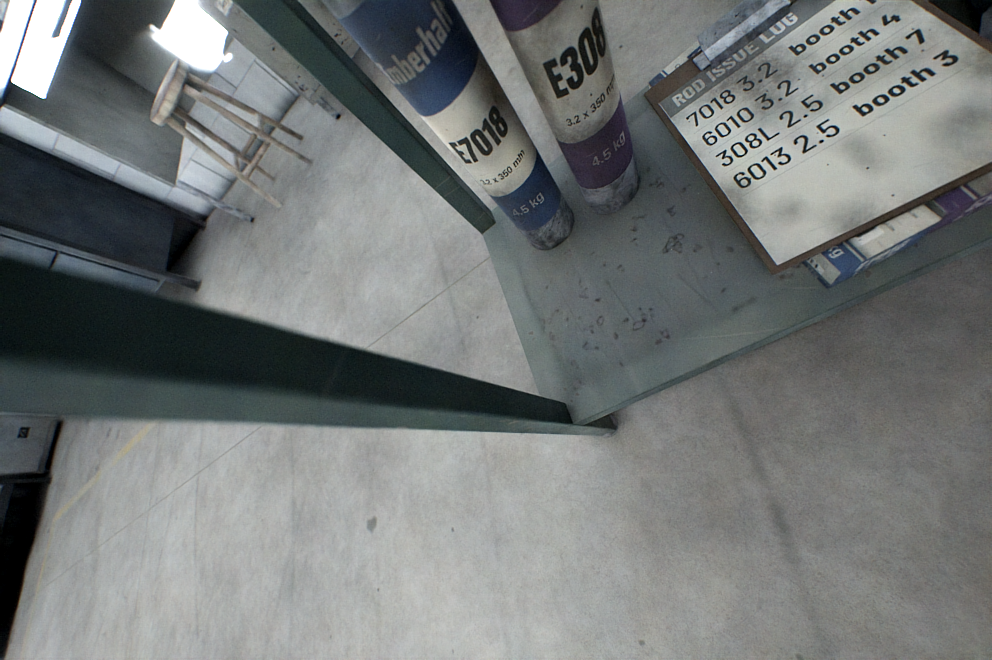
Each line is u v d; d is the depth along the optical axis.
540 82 0.280
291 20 0.274
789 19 0.333
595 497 0.606
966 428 0.405
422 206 1.056
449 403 0.206
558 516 0.632
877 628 0.407
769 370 0.515
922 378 0.432
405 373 0.184
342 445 1.006
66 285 0.087
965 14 0.297
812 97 0.308
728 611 0.480
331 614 0.880
